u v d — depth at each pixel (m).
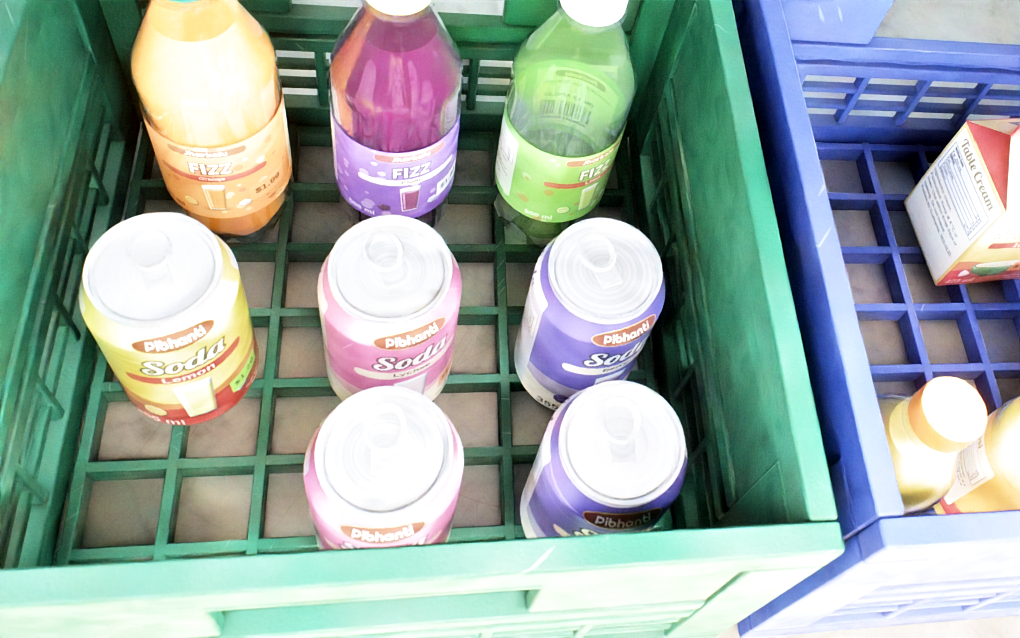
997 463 0.520
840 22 0.620
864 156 0.722
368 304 0.458
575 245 0.496
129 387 0.482
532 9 0.581
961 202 0.632
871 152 0.728
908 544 0.378
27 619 0.326
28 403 0.448
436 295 0.468
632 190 0.665
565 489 0.436
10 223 0.428
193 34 0.456
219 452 0.538
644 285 0.491
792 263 0.476
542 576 0.352
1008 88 0.811
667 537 0.362
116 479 0.518
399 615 0.407
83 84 0.515
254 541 0.503
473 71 0.623
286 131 0.544
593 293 0.483
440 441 0.430
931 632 0.560
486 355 0.598
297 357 0.574
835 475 0.419
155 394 0.479
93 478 0.513
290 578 0.330
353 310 0.451
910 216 0.694
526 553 0.349
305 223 0.622
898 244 0.703
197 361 0.462
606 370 0.513
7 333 0.428
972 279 0.669
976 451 0.537
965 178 0.627
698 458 0.528
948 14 0.846
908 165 0.745
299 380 0.552
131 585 0.320
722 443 0.478
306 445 0.549
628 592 0.403
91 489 0.514
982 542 0.385
